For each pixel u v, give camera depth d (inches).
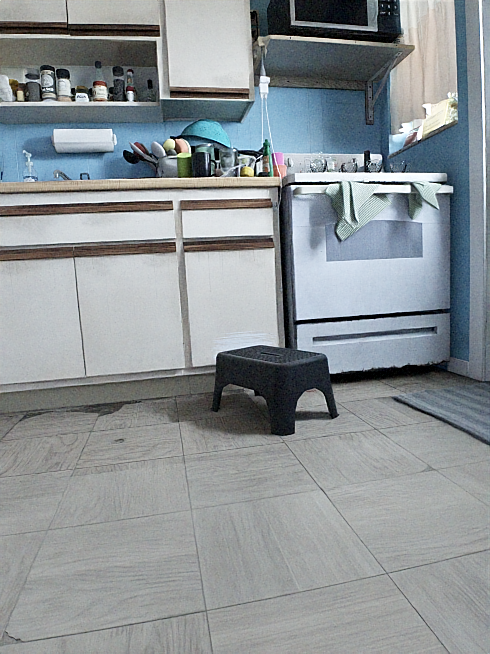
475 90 67.02
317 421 57.47
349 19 76.04
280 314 73.20
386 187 69.58
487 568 27.28
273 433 53.83
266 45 78.22
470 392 64.99
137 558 30.64
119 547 32.04
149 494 40.08
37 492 41.34
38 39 71.84
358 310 73.43
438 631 22.67
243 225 69.49
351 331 73.70
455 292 77.25
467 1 66.32
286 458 46.45
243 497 38.67
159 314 68.42
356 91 95.83
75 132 81.03
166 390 73.73
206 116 88.78
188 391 74.52
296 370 54.30
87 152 86.18
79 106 77.13
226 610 25.28
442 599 24.97
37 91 76.16
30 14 70.05
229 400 69.61
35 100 75.98
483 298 69.86
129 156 78.29
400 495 37.29
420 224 74.06
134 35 74.23
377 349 75.07
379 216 72.28
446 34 73.29
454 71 73.84
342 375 81.96
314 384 56.28
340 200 68.39
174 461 47.24
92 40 73.65
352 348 74.09
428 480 39.59
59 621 24.85
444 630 22.70
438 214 74.46
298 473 42.76
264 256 70.75
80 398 71.00
